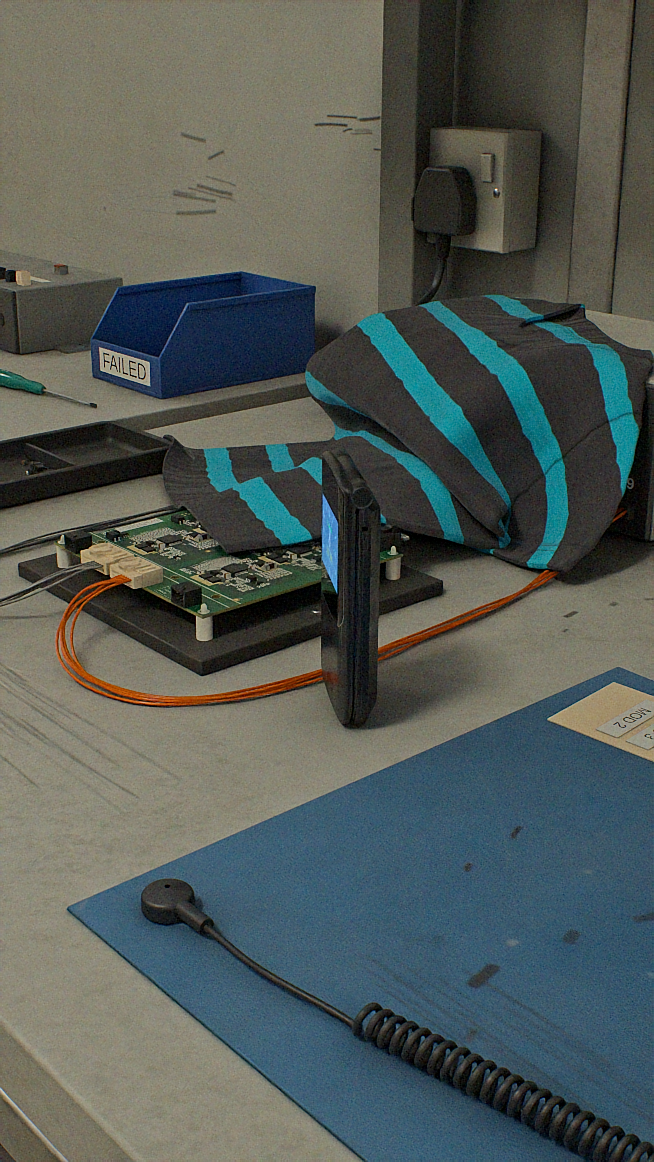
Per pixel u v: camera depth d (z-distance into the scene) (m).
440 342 0.875
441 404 0.825
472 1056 0.389
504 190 1.027
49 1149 0.429
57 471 0.892
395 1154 0.371
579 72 1.004
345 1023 0.418
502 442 0.817
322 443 1.005
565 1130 0.379
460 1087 0.390
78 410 1.107
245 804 0.543
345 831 0.521
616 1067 0.402
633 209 0.997
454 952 0.453
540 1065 0.403
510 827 0.524
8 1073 0.428
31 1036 0.417
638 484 0.795
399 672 0.656
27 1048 0.413
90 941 0.460
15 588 0.752
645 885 0.489
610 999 0.431
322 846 0.511
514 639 0.692
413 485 0.802
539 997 0.432
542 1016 0.423
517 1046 0.411
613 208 1.005
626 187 0.997
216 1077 0.401
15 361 1.271
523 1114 0.375
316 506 0.776
